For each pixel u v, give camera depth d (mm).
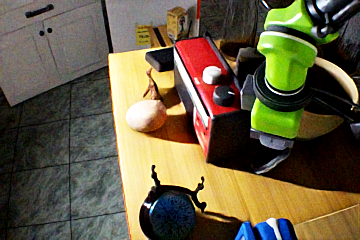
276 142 388
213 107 427
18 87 1810
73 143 1667
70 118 1796
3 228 1306
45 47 1755
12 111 1838
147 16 1739
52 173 1530
